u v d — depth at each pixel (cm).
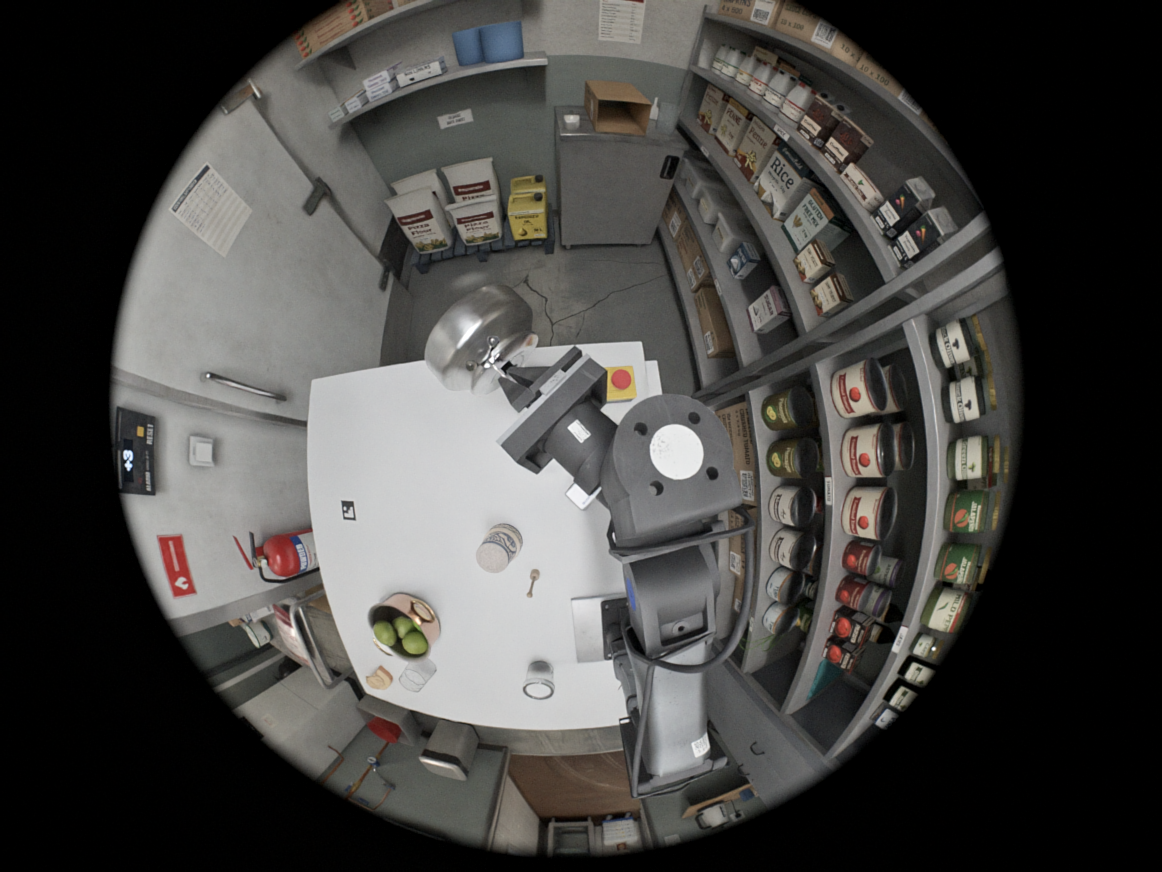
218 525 27.6
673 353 158.9
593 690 44.4
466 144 108.9
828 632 41.0
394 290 138.4
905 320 26.4
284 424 62.1
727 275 108.1
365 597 48.4
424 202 116.7
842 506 50.4
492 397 59.7
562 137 83.8
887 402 41.9
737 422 112.1
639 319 163.1
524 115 96.1
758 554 85.1
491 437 58.0
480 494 55.5
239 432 44.1
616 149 92.2
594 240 159.9
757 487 91.4
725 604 111.2
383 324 129.1
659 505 10.6
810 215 54.4
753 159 67.1
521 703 42.9
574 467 19.8
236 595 23.6
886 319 32.0
